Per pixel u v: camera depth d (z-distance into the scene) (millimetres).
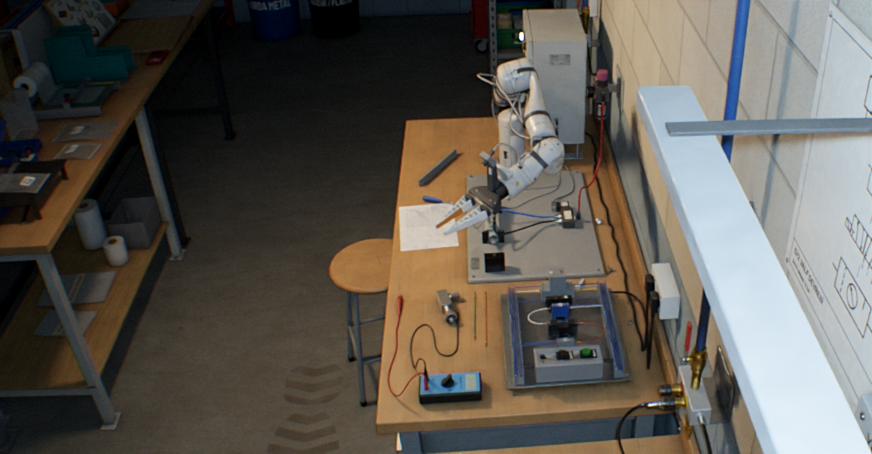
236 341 3550
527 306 2453
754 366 493
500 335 2372
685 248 2033
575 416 2165
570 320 2341
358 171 4724
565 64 2953
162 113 4828
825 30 1125
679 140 710
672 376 2170
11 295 3403
